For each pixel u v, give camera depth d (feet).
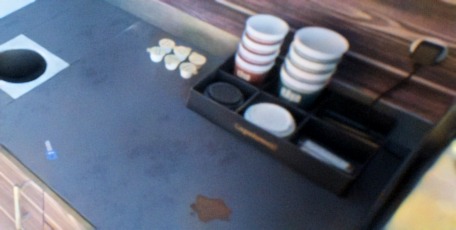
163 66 4.142
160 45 4.249
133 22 4.651
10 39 4.462
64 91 3.912
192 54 4.142
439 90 3.177
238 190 3.181
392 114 3.420
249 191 3.176
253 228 2.977
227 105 3.568
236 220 3.016
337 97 3.605
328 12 3.419
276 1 3.644
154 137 3.527
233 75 3.882
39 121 3.658
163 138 3.520
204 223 2.998
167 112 3.721
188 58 4.221
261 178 3.254
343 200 3.134
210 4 4.066
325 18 3.451
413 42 3.149
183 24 4.343
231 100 3.595
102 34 4.507
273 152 3.349
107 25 4.618
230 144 3.476
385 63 3.317
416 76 3.227
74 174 3.278
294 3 3.556
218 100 3.579
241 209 3.075
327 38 3.415
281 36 3.479
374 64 3.367
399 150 3.442
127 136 3.536
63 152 3.425
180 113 3.712
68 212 3.155
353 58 3.444
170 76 4.042
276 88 3.898
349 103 3.564
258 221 3.013
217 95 3.637
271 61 3.641
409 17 3.102
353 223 3.014
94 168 3.316
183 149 3.441
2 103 3.812
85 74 4.071
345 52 3.463
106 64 4.170
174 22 4.408
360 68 3.443
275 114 3.483
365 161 3.299
